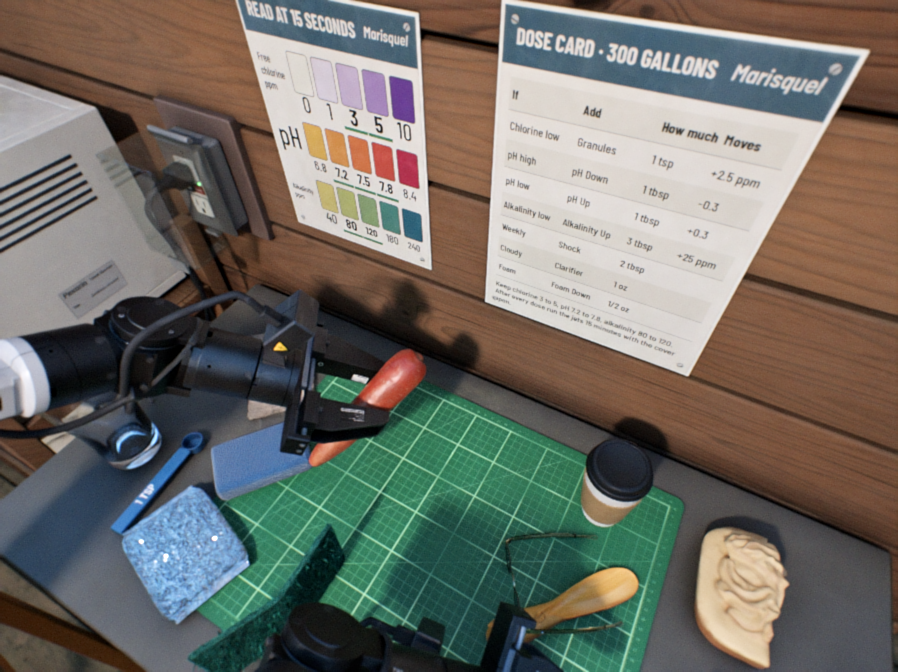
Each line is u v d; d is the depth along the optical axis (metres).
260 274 0.873
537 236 0.532
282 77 0.558
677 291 0.495
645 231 0.470
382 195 0.603
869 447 0.514
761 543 0.535
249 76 0.584
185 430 0.686
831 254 0.410
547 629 0.485
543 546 0.578
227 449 0.631
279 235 0.767
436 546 0.580
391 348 0.775
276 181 0.686
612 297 0.538
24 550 0.589
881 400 0.473
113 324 0.425
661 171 0.427
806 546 0.580
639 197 0.451
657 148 0.416
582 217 0.492
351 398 0.712
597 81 0.405
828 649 0.517
